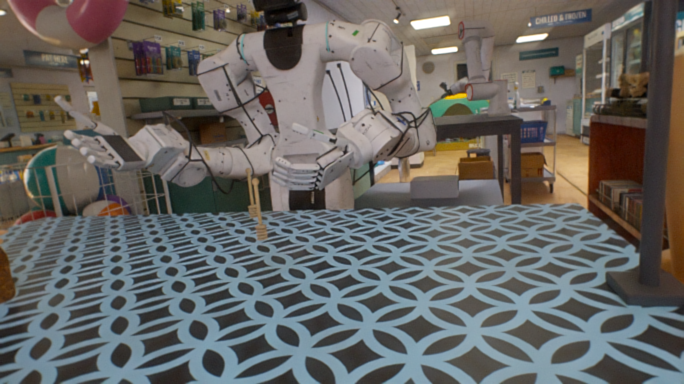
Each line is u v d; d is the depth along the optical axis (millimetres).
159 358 373
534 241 590
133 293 530
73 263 682
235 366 350
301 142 1140
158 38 2092
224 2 2990
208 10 2804
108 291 545
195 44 2661
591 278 456
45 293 558
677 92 543
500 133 2061
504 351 337
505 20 7099
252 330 408
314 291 487
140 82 2209
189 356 372
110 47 2026
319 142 1127
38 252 769
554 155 3959
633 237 2652
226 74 1088
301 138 1136
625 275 429
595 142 2971
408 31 7319
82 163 1792
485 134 2083
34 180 1714
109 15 1822
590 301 406
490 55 2779
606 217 3054
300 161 1189
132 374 352
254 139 1234
